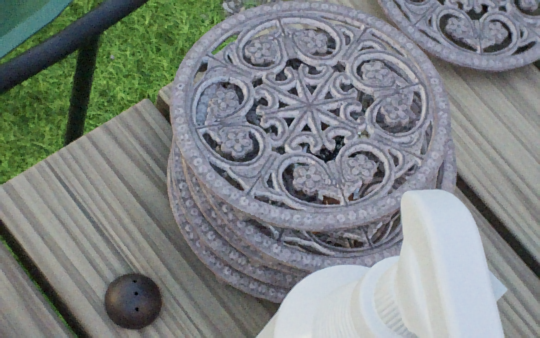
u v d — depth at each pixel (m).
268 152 0.602
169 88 0.726
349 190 0.590
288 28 0.657
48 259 0.650
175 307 0.657
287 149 0.605
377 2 0.805
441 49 0.776
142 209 0.681
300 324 0.499
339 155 0.604
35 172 0.674
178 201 0.667
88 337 0.642
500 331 0.382
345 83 0.638
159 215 0.682
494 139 0.775
